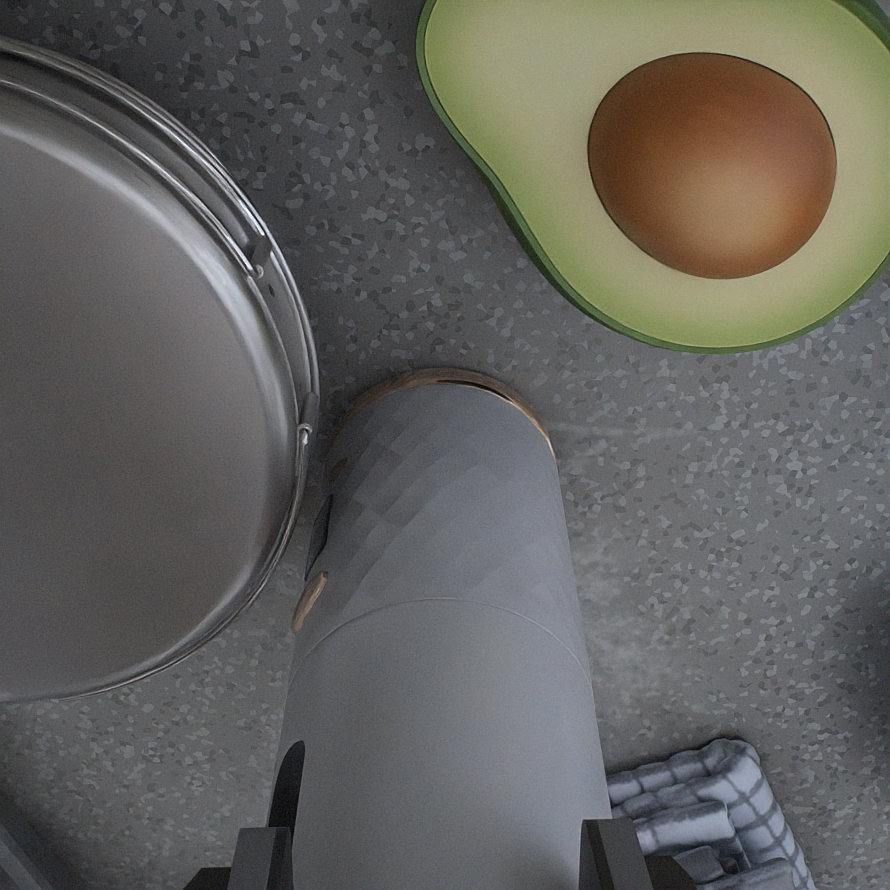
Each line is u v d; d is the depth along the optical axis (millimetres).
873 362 316
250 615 354
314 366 264
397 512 257
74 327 231
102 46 274
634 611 355
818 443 327
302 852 185
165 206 221
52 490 248
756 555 345
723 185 224
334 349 312
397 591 232
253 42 274
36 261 224
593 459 329
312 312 307
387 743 196
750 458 330
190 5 270
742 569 348
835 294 255
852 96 234
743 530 341
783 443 327
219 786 388
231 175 260
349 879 174
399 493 263
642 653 363
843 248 250
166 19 272
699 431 325
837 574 349
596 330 310
